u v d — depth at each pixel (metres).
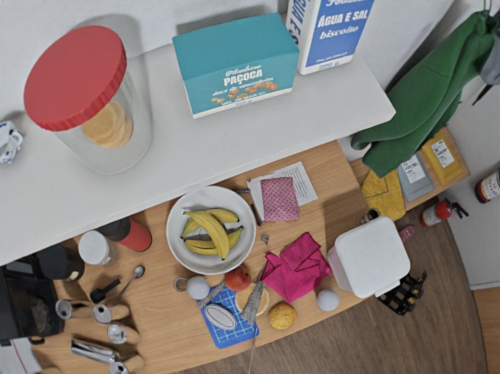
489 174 1.408
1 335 0.553
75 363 0.821
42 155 0.398
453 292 1.775
